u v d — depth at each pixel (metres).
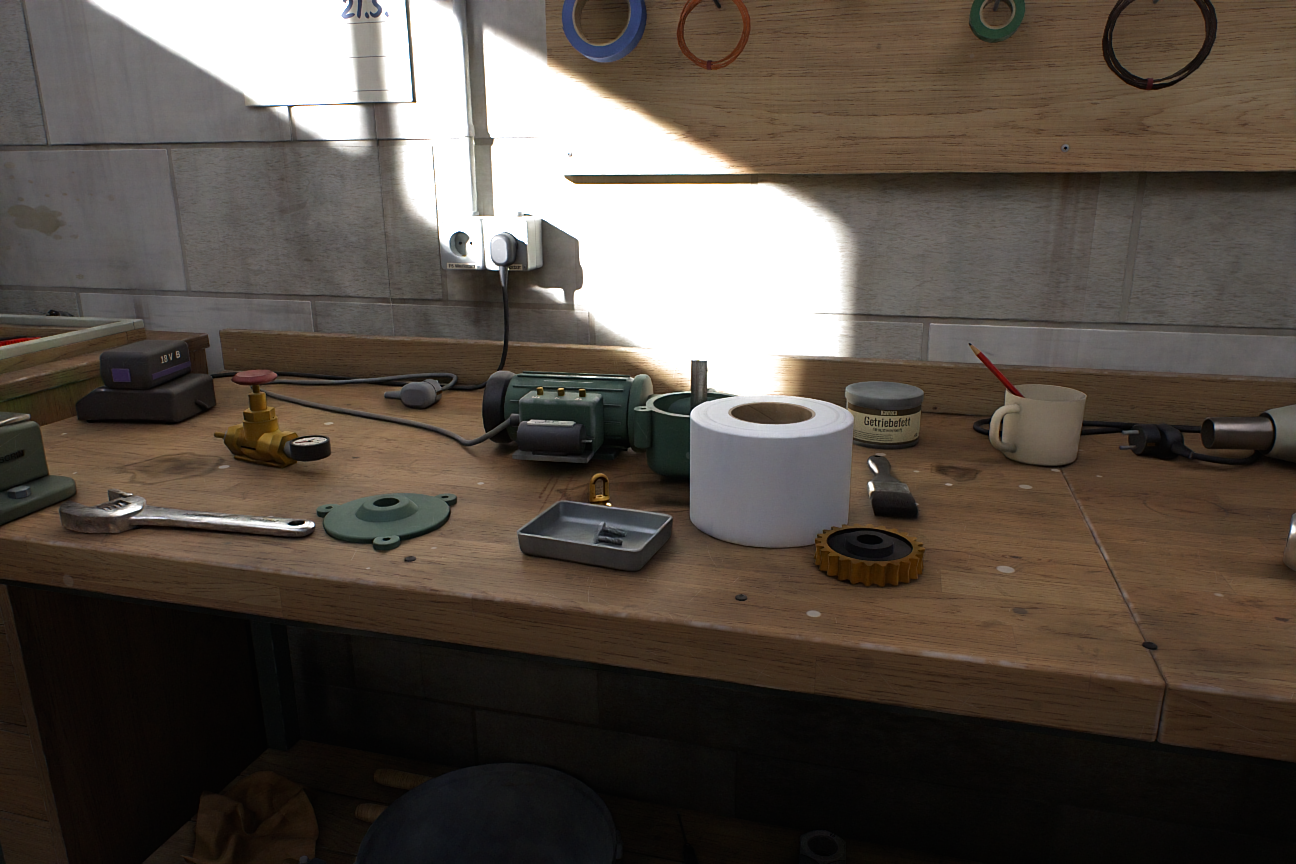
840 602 0.722
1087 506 0.919
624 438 1.067
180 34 1.478
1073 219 1.203
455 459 1.082
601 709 1.623
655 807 1.542
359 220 1.485
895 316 1.301
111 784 1.461
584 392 1.031
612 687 1.600
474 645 0.753
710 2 1.227
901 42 1.178
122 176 1.585
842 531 0.814
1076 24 1.121
